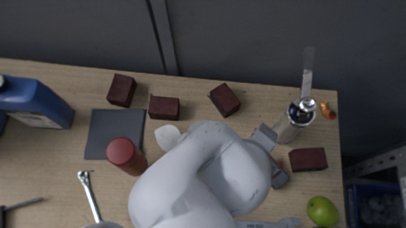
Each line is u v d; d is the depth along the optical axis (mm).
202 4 662
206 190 334
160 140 812
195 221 305
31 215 769
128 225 764
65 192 787
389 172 1711
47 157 815
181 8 681
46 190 788
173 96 880
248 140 457
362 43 747
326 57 814
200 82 897
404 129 1259
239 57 849
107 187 792
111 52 892
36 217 768
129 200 325
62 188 790
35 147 823
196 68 931
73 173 802
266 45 783
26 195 784
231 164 374
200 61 889
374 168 868
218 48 816
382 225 1080
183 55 867
